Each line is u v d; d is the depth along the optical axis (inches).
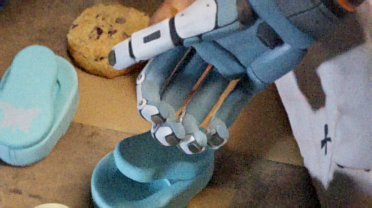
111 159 32.88
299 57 28.05
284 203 32.89
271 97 35.78
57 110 34.17
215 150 34.25
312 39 27.55
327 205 32.10
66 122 34.46
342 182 31.01
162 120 27.70
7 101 33.55
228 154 34.15
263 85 29.25
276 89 36.02
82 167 33.71
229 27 27.29
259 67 28.69
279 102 35.63
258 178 33.52
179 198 32.21
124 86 36.03
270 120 35.10
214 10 27.24
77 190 33.10
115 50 29.18
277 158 34.02
